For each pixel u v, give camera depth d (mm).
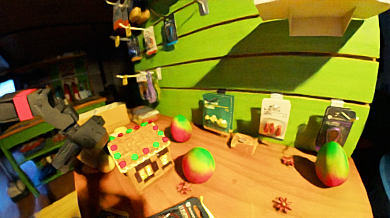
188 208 173
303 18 167
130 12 423
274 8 154
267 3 141
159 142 244
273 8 155
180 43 409
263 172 223
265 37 238
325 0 88
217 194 197
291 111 252
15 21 769
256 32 247
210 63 362
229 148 321
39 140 871
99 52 3253
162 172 248
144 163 206
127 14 520
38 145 832
